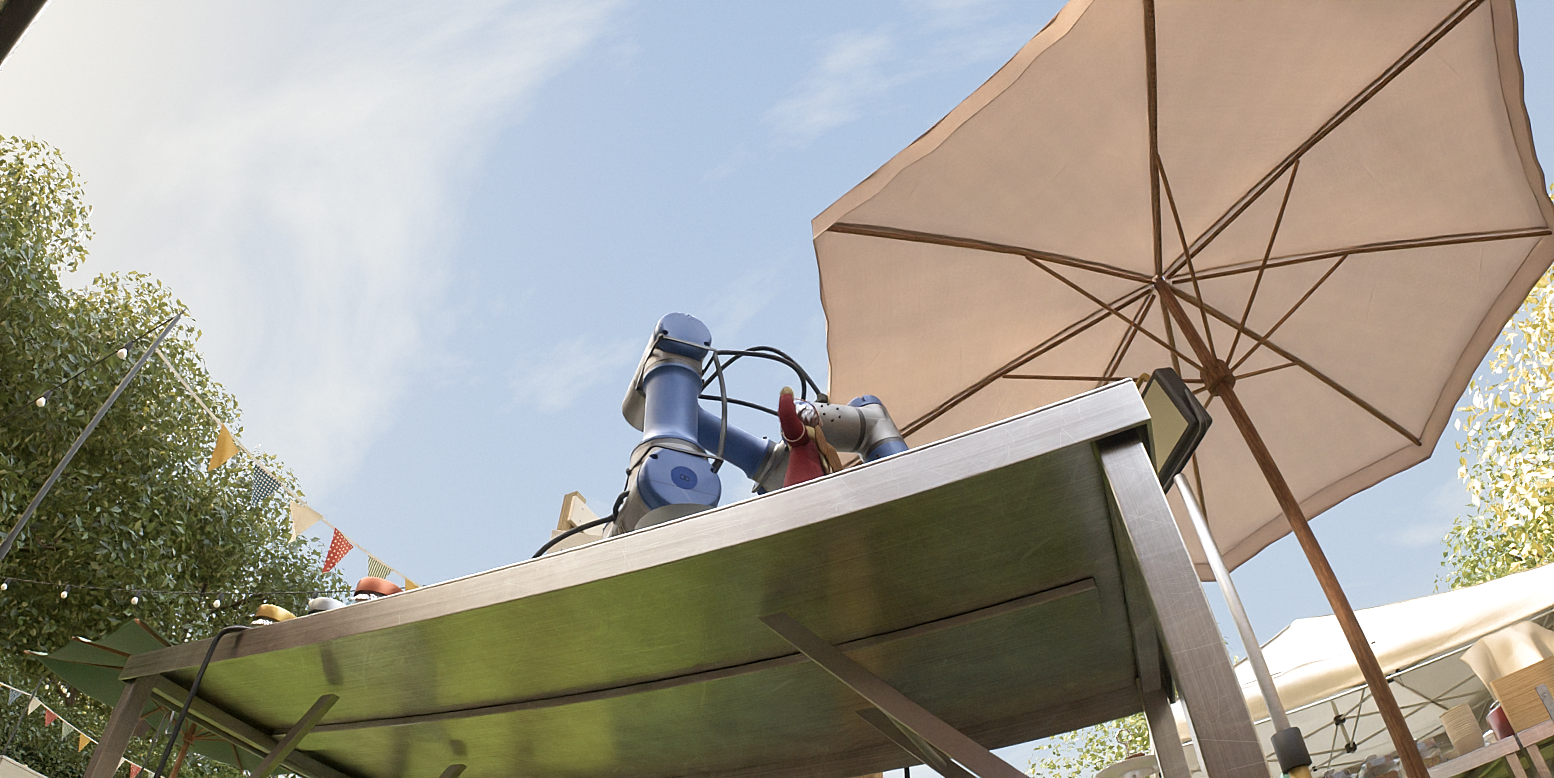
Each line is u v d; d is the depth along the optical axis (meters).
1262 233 2.159
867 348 2.177
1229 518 2.791
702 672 0.753
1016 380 2.501
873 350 2.193
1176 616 0.370
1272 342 2.432
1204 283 2.378
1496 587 3.750
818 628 0.689
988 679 0.777
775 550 0.602
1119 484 0.444
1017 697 0.815
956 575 0.631
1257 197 2.033
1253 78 1.671
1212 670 0.341
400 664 0.770
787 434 0.668
